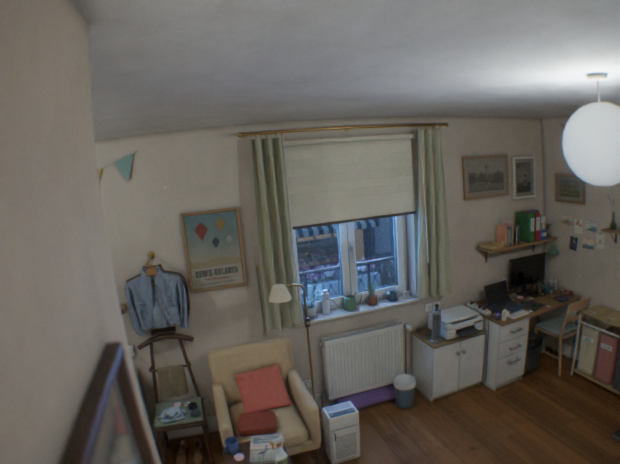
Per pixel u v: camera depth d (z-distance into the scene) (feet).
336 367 11.662
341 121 10.999
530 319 14.307
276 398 10.020
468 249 12.866
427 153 11.327
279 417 9.579
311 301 11.627
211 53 3.553
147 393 10.593
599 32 2.962
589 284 11.929
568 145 5.086
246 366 10.612
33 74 1.340
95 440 1.284
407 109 9.661
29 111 1.306
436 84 6.163
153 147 9.727
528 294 13.091
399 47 3.863
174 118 7.586
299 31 3.180
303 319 11.142
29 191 1.284
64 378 1.355
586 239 11.901
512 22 2.946
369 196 11.497
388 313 12.345
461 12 2.782
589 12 2.503
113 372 1.796
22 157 1.231
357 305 12.446
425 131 11.228
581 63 4.259
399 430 10.649
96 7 2.073
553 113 11.150
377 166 11.448
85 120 2.225
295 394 10.158
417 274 12.429
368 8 2.716
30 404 1.011
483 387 12.115
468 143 12.277
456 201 12.451
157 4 2.237
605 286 11.257
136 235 9.931
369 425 11.059
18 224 1.160
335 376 11.721
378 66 4.728
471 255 12.940
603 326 11.201
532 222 12.609
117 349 2.023
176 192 10.063
